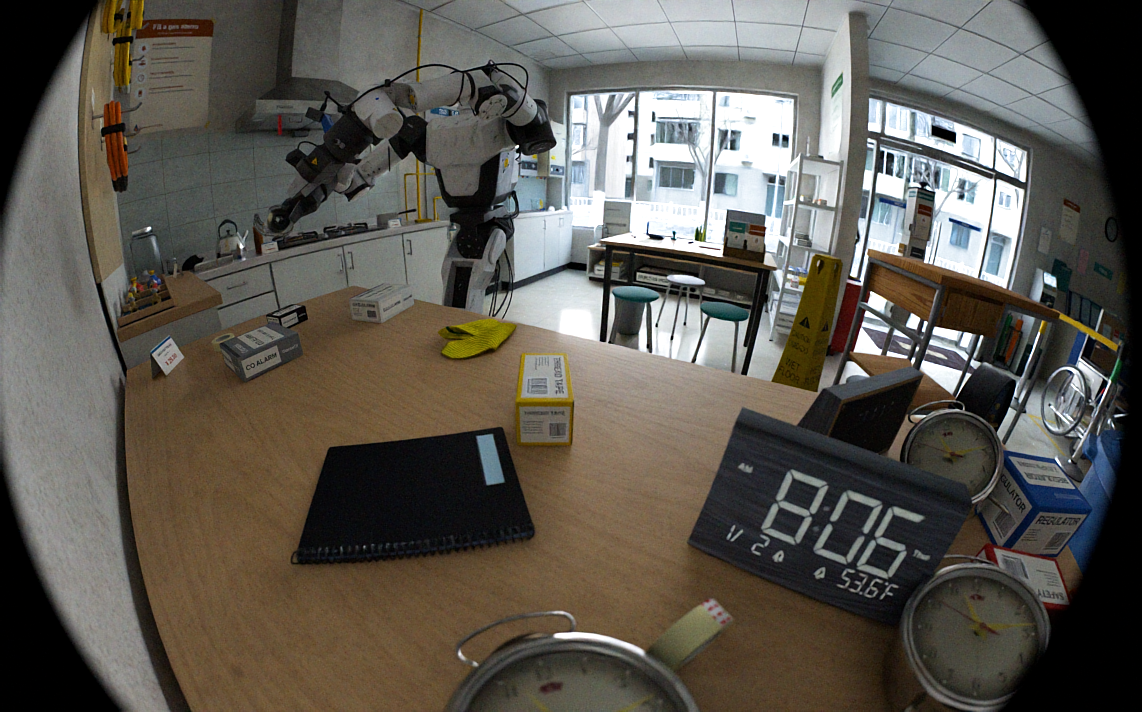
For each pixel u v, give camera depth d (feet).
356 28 5.946
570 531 0.907
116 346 1.488
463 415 1.395
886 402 0.938
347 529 0.808
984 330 2.569
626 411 1.454
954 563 0.567
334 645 0.525
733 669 0.518
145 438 0.936
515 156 3.816
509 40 9.918
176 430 1.041
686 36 8.699
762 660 0.523
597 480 1.093
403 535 0.822
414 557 0.789
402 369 1.722
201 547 0.626
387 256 7.092
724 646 0.573
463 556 0.811
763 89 9.811
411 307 2.624
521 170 12.648
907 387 0.954
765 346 8.673
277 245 5.573
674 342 8.760
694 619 0.509
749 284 12.455
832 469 0.625
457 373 1.709
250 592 0.571
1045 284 5.390
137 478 0.738
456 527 0.869
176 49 2.808
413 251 7.704
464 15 7.798
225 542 0.674
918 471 0.536
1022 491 0.493
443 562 0.787
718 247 7.521
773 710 0.411
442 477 1.046
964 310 2.586
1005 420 4.650
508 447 1.203
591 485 1.072
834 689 0.408
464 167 3.256
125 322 1.502
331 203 7.168
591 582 0.759
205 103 3.832
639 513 0.964
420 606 0.664
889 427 1.026
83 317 0.850
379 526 0.838
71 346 0.628
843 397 0.842
